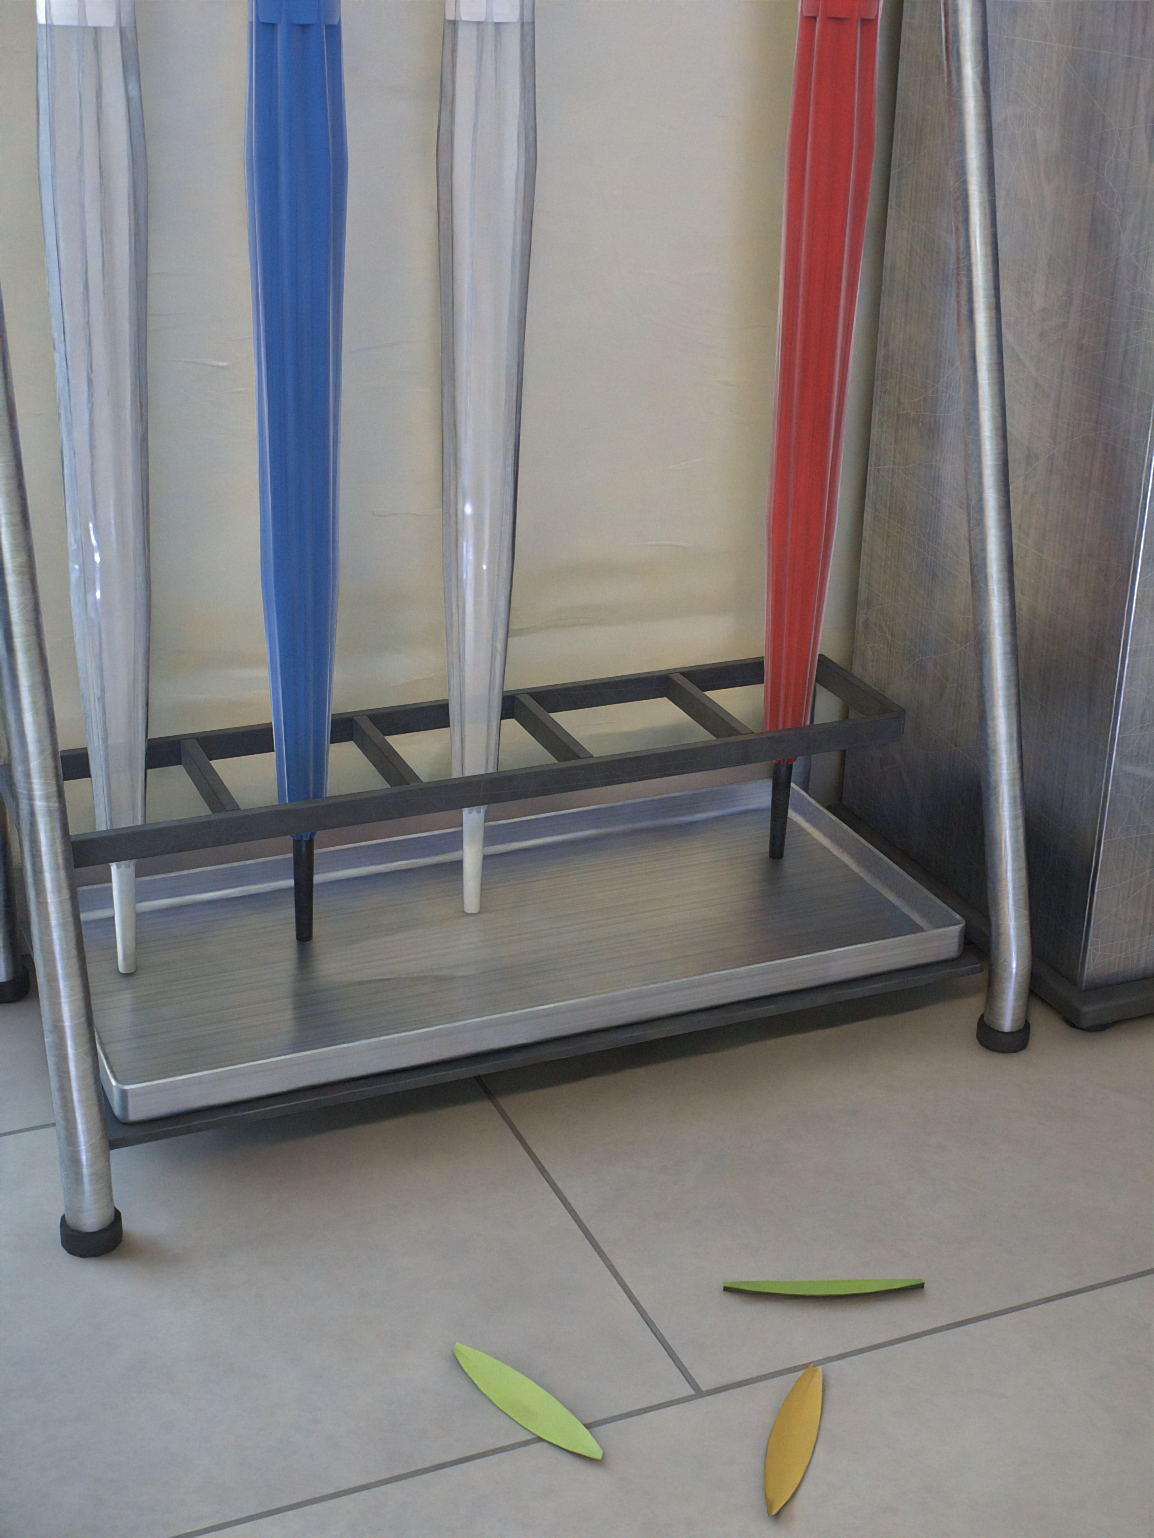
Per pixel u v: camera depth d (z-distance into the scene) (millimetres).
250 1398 870
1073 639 1113
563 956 1119
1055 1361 902
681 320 1231
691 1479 832
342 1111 1069
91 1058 935
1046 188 1080
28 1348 896
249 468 1162
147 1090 964
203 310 1119
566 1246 969
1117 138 1023
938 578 1227
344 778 1258
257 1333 908
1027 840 1180
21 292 1079
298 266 985
